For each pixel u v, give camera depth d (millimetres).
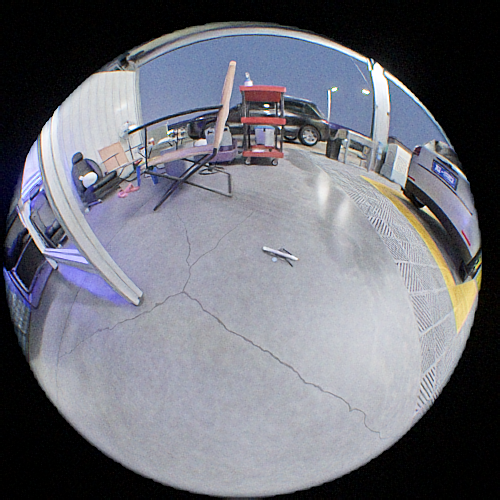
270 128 1879
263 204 783
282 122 958
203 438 159
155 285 465
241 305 416
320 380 256
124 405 178
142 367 280
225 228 650
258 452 128
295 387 255
